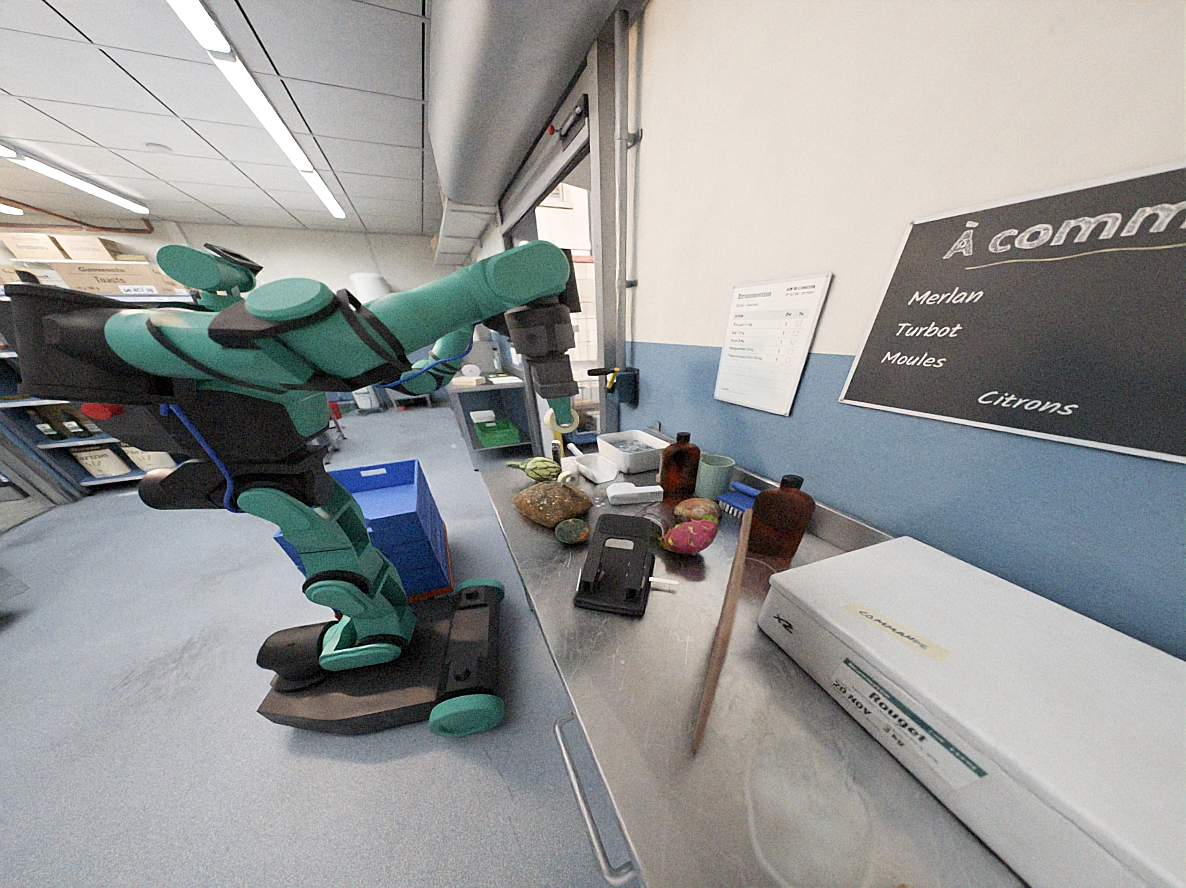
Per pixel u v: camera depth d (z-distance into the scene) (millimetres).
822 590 429
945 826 308
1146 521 371
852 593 423
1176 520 355
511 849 806
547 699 1126
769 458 803
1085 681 316
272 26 1340
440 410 5074
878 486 605
